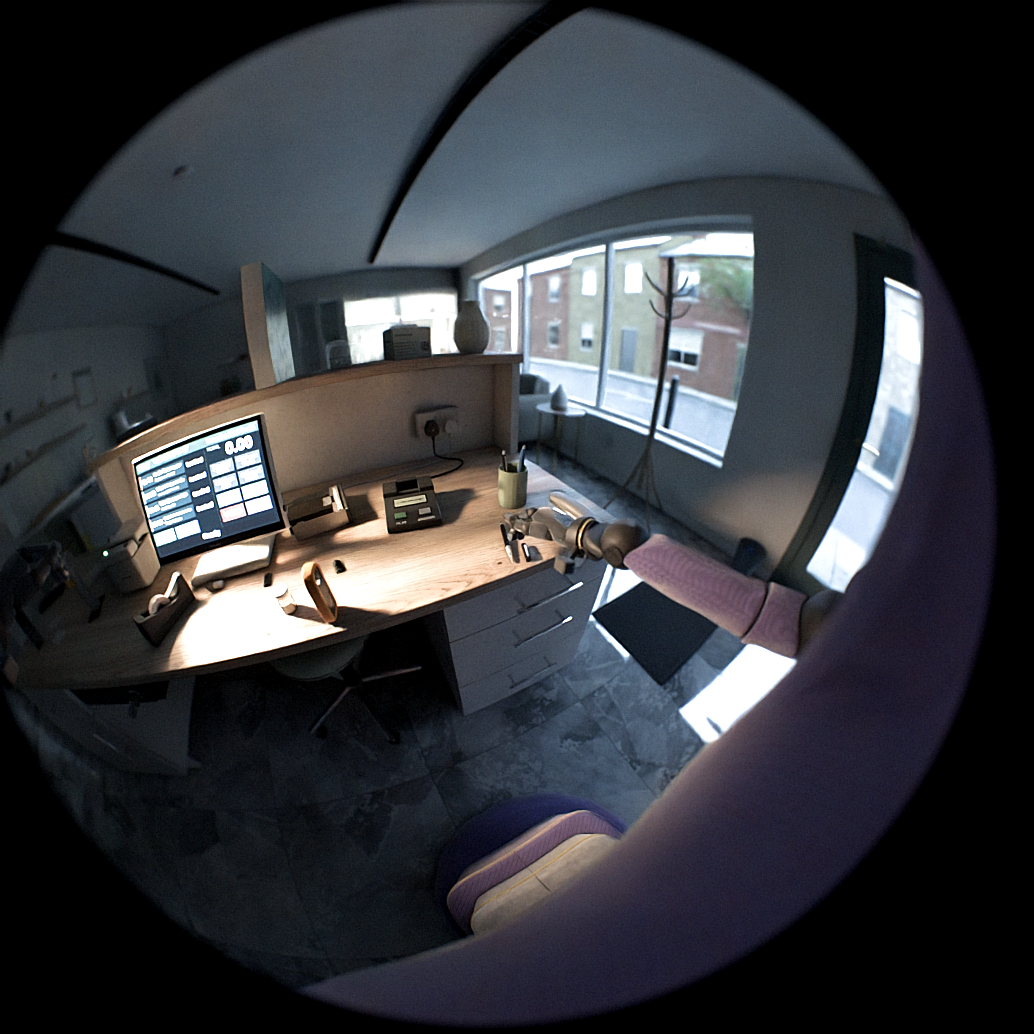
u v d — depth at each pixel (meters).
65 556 0.218
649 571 0.321
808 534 1.035
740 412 1.299
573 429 2.777
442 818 0.601
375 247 2.431
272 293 0.505
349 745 0.787
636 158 0.767
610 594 1.396
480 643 0.638
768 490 1.248
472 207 1.751
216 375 3.125
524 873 0.244
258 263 0.394
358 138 0.634
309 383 0.615
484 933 0.055
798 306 0.722
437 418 0.909
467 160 1.019
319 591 0.384
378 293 3.495
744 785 0.055
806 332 0.749
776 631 0.193
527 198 1.560
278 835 0.432
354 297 3.375
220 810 0.417
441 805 0.639
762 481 1.274
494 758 0.783
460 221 2.056
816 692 0.058
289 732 0.781
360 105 0.380
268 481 0.498
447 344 4.655
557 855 0.254
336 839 0.484
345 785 0.657
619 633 1.185
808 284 0.603
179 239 0.766
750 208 0.619
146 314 1.527
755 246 0.751
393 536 0.624
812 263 0.512
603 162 0.901
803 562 1.077
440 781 0.711
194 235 0.844
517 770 0.743
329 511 0.655
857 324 0.447
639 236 1.456
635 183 1.053
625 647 1.120
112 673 0.216
